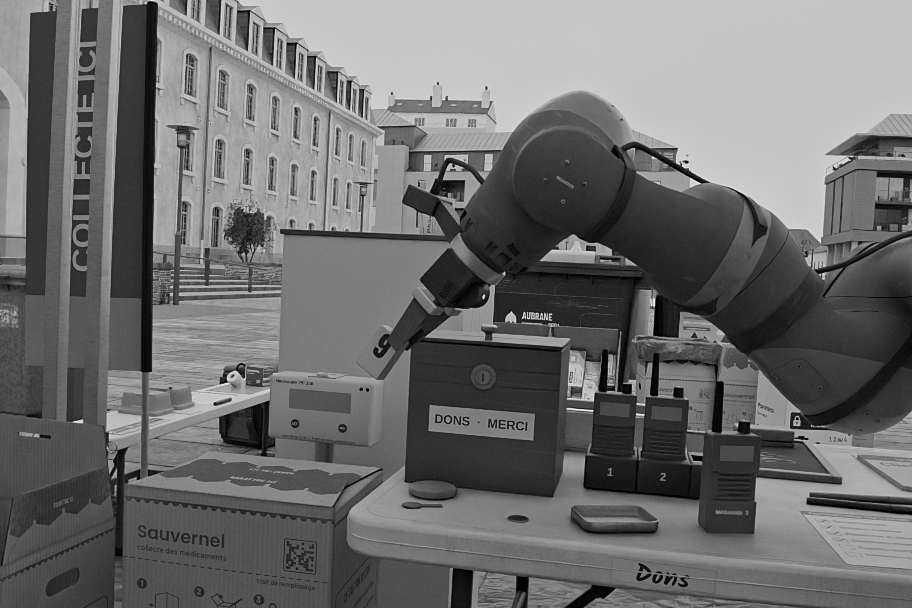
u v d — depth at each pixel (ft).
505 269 2.996
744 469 3.191
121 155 7.157
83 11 7.192
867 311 2.910
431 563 3.102
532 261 3.002
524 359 3.613
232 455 5.182
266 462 5.053
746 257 2.816
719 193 2.871
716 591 2.890
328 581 4.170
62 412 6.461
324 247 6.185
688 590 2.910
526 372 3.613
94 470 4.702
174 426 10.033
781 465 4.339
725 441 3.182
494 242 2.924
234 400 11.693
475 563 3.063
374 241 6.105
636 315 18.890
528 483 3.627
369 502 3.391
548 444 3.604
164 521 4.310
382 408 5.681
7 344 16.157
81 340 7.299
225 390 12.496
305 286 6.226
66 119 6.293
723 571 2.883
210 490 4.318
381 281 6.105
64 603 4.491
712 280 2.849
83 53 7.204
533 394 3.610
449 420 3.688
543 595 8.881
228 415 15.266
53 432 4.993
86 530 4.660
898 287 2.820
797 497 3.792
